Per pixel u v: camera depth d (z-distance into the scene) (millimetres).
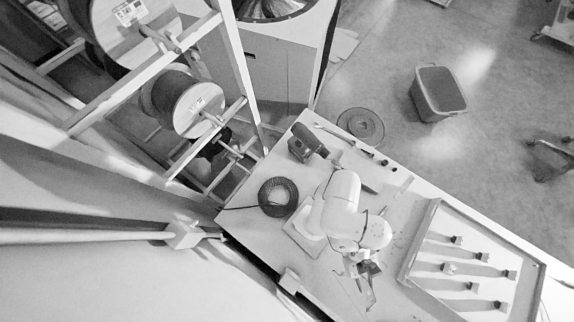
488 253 798
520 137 2158
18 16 1951
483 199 1904
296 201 929
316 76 1493
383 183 958
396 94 2311
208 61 1472
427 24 2749
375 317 799
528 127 2206
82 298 238
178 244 462
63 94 1028
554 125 2226
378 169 983
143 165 1261
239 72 759
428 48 2588
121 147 1299
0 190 300
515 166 2035
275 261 859
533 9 2934
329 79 2359
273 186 958
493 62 2535
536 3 2986
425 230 857
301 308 820
